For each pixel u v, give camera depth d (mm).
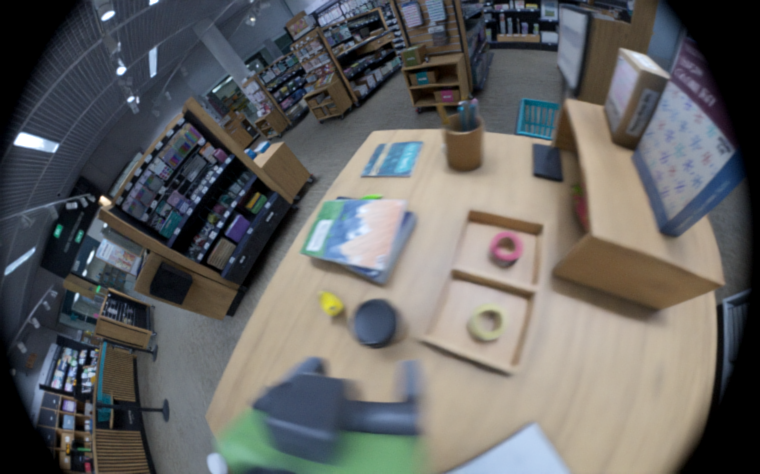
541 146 347
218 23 2699
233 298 1552
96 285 2684
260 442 56
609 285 176
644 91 77
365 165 567
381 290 359
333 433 52
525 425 165
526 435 151
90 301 2485
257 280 1663
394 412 77
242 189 1403
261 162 1575
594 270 178
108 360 1676
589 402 136
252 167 1404
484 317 261
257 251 1560
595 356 161
